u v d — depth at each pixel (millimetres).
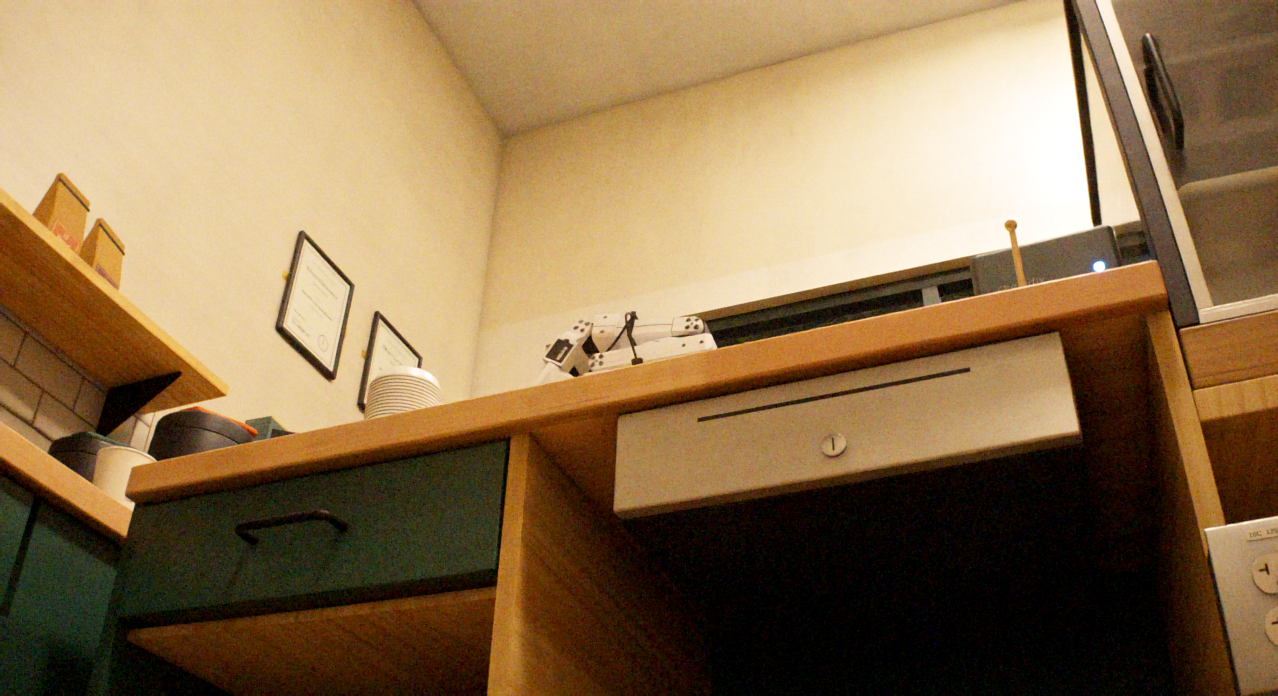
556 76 4005
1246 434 876
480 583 1069
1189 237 960
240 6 2813
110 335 2019
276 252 2790
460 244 3757
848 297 3346
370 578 1074
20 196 2034
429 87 3749
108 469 1489
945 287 3263
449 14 3782
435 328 3491
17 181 2032
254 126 2790
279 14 2977
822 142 3653
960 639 1253
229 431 1752
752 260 3495
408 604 1071
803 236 3472
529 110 4140
